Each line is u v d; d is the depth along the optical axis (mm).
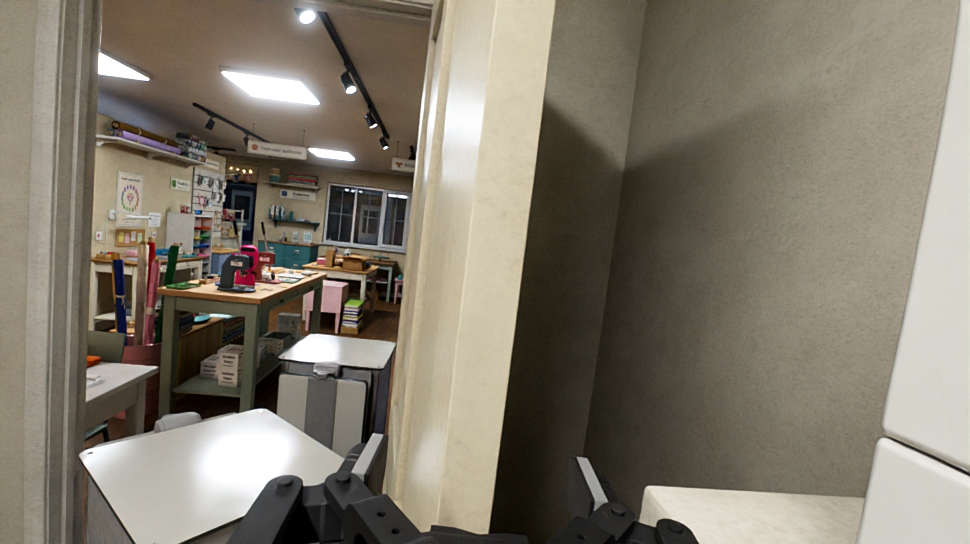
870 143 531
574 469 193
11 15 1091
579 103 1239
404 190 9047
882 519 111
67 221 1186
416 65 2835
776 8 715
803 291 606
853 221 543
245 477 977
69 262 1204
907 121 490
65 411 1242
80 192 1204
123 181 4839
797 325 610
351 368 1850
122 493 874
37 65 1097
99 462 966
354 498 148
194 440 1104
